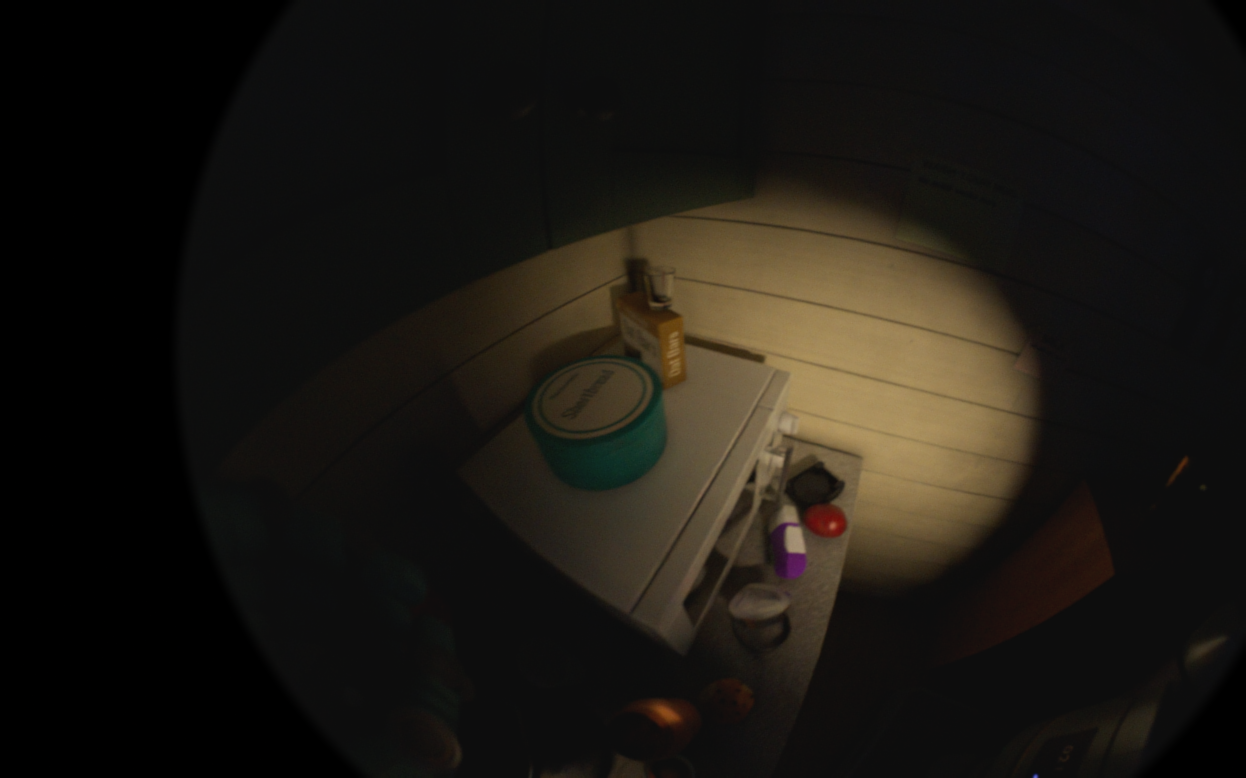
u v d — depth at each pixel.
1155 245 0.286
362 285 0.083
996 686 0.631
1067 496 0.594
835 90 0.436
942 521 0.796
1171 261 0.271
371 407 0.241
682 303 0.760
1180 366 0.320
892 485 0.793
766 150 0.532
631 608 0.236
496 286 0.430
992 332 0.528
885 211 0.511
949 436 0.665
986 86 0.334
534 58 0.127
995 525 0.731
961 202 0.450
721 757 0.216
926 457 0.714
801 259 0.611
